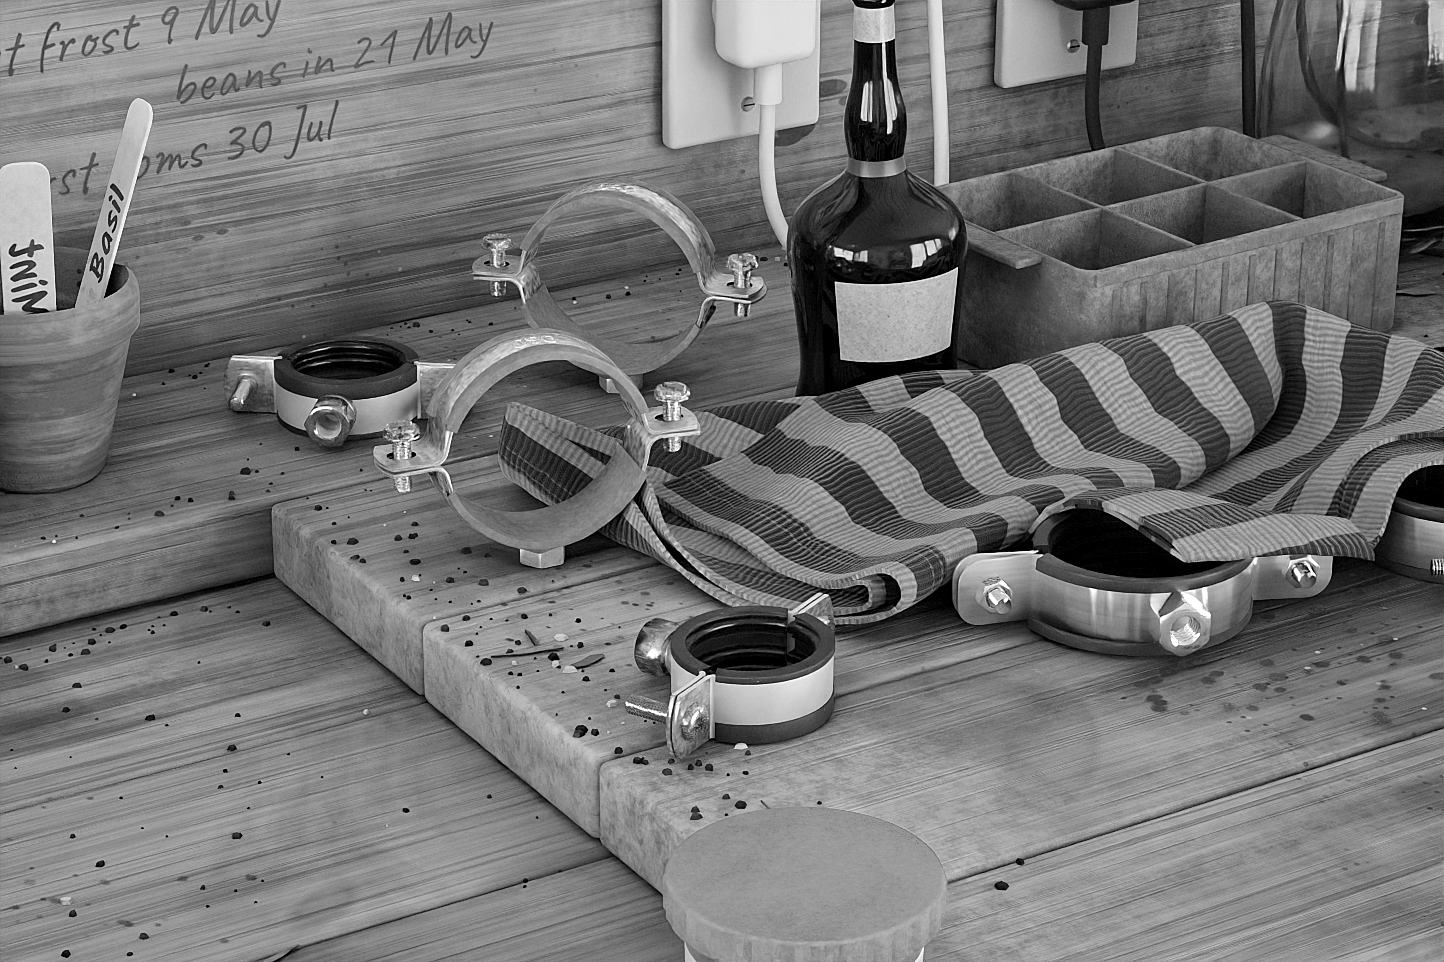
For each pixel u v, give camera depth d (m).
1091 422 1.217
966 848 0.988
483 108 1.359
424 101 1.345
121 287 1.201
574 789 1.051
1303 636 1.114
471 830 1.059
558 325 1.304
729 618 1.075
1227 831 0.998
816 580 1.129
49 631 1.183
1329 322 1.249
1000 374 1.213
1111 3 1.463
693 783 1.022
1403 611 1.131
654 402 1.292
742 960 0.859
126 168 1.211
